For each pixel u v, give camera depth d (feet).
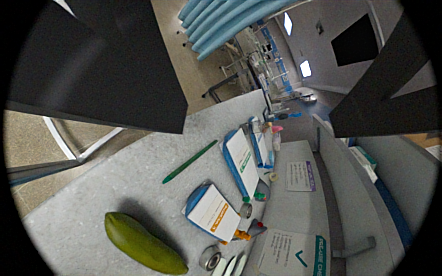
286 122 4.317
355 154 0.881
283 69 15.133
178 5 3.814
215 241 0.492
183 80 3.898
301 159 2.005
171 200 0.373
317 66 6.788
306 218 0.921
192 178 0.493
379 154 0.583
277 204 1.380
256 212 1.094
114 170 0.230
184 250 0.323
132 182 0.270
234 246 0.627
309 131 2.810
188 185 0.464
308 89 9.675
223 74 6.848
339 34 2.288
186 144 0.505
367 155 0.706
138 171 0.299
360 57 1.767
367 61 1.485
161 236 0.278
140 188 0.288
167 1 3.093
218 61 6.631
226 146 0.691
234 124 0.950
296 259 0.527
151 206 0.298
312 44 5.725
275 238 0.892
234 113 0.988
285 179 1.773
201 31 2.800
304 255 0.522
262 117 1.955
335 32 2.484
